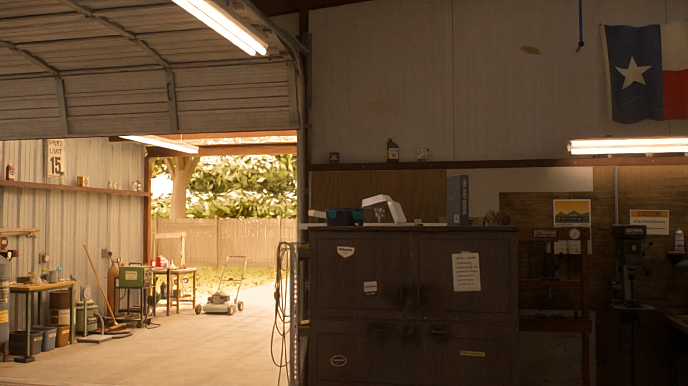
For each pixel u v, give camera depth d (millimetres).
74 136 6335
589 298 5276
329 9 6110
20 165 8524
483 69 5754
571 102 5580
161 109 6120
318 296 3557
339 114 6040
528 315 5140
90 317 9250
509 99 5697
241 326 10113
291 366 4870
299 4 5957
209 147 11445
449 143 5799
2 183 7923
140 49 5685
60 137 6373
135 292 11335
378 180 5716
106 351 8138
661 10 5445
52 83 6322
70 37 5466
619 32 5410
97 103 6254
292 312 4890
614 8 5536
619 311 4718
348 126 6017
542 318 4961
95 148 10224
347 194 5773
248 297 13992
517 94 5684
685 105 5307
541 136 5627
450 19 5843
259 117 5921
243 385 6460
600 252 5274
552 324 4976
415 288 3440
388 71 5950
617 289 5171
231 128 5962
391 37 5961
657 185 5201
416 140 5866
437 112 5830
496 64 5732
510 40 5716
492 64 5740
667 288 5147
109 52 5771
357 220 3637
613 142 5115
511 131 5685
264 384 6500
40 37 5399
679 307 5120
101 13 4757
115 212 10757
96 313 9308
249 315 11303
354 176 5766
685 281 5120
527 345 5368
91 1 4573
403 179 5667
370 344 3480
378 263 3491
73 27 5197
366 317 3494
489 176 5502
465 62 5791
